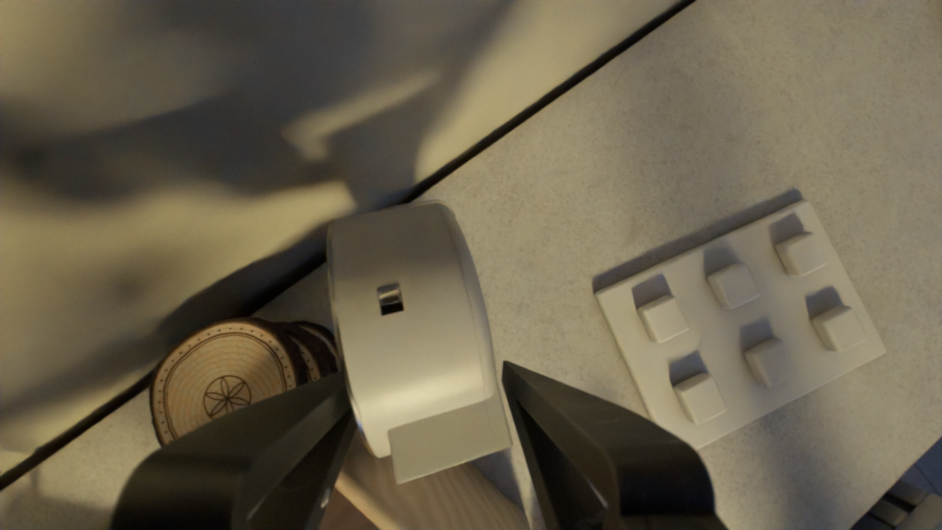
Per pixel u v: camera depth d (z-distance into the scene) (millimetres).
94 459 230
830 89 294
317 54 105
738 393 253
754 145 284
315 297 250
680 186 276
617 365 258
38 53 64
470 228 262
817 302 264
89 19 65
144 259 135
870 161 289
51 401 186
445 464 109
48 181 85
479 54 165
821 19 301
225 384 175
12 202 84
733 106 287
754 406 252
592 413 85
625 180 274
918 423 267
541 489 98
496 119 260
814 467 258
